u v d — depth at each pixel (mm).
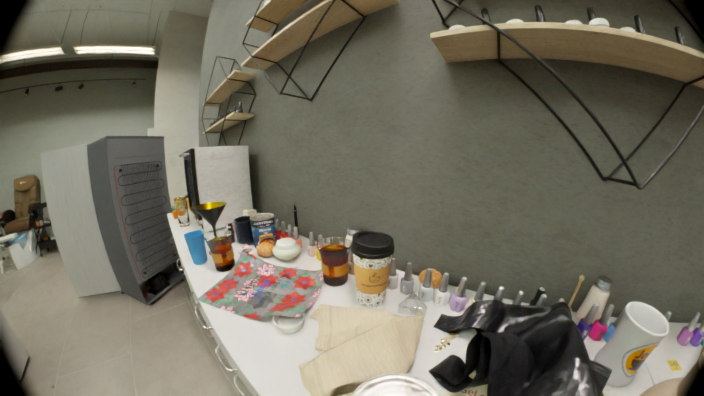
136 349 631
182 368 657
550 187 303
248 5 877
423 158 467
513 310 285
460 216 435
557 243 303
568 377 97
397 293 445
